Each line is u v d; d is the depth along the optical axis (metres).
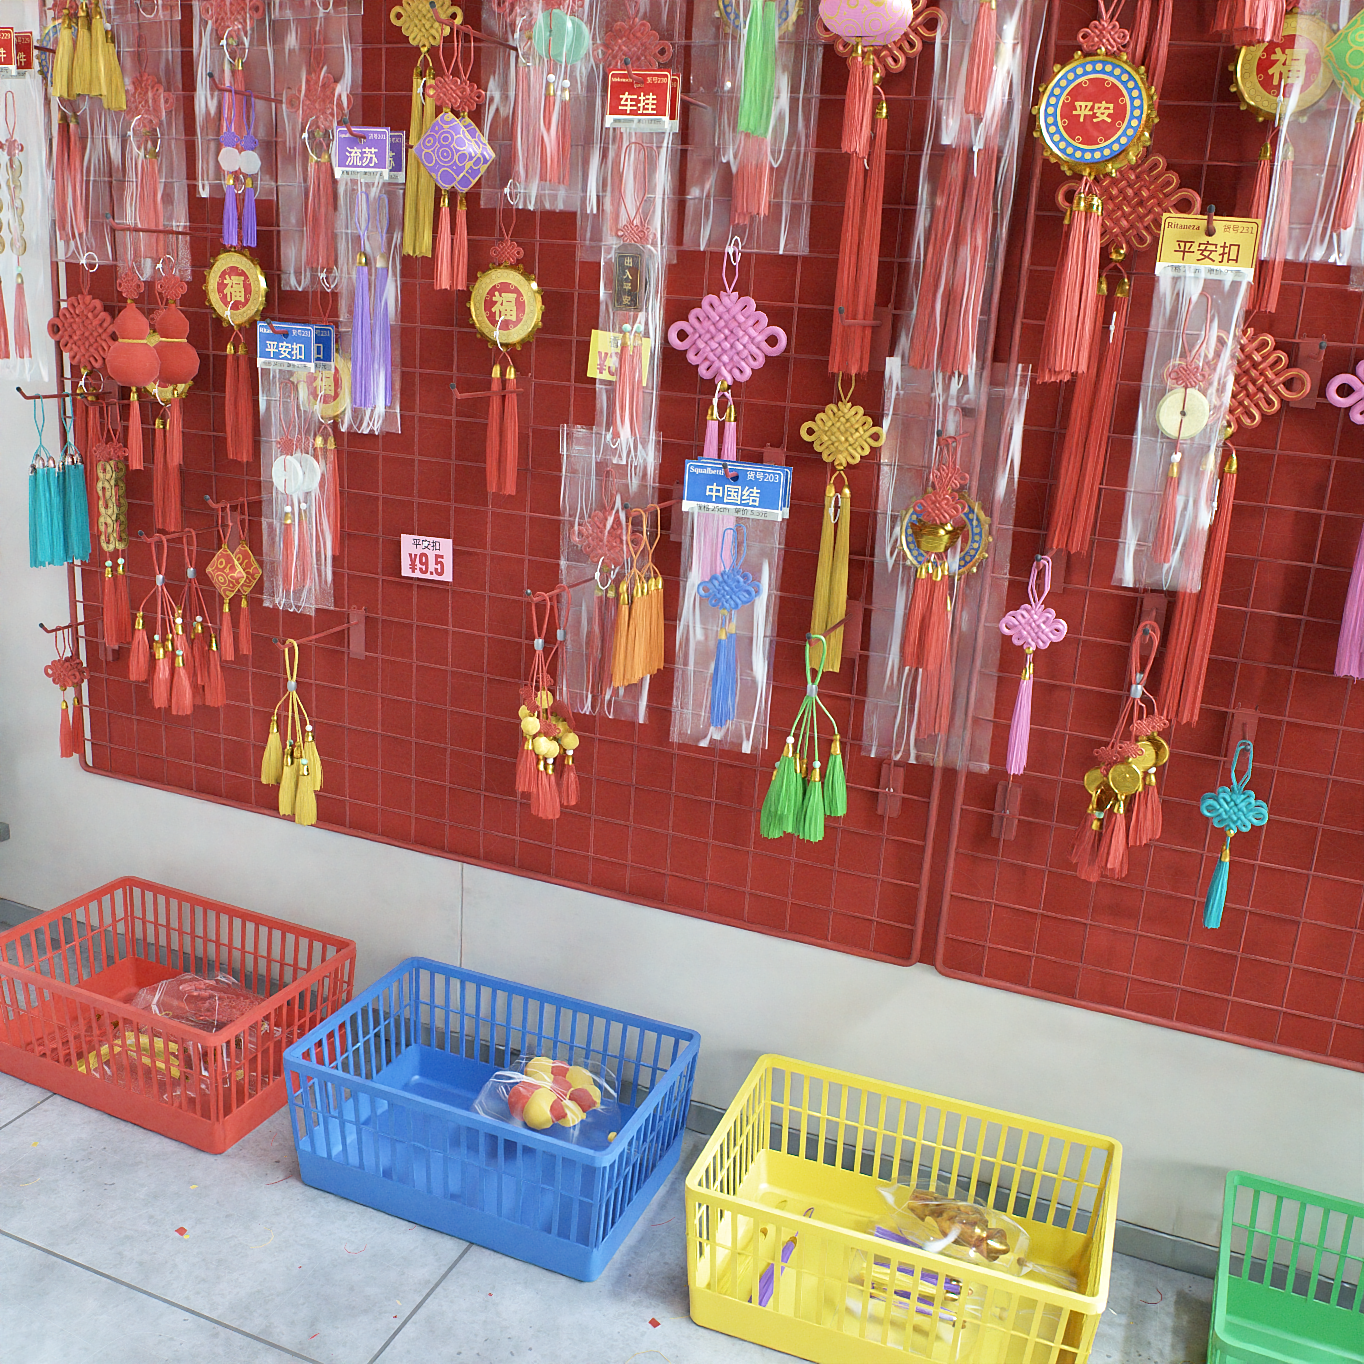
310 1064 1.465
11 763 1.990
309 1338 1.305
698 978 1.625
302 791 1.563
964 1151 1.483
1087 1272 1.417
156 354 1.493
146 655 1.624
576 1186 1.366
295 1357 1.280
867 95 1.168
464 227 1.335
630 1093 1.700
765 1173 1.572
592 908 1.659
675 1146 1.579
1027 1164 1.518
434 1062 1.731
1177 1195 1.459
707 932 1.606
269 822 1.825
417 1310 1.352
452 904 1.739
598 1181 1.353
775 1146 1.637
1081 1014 1.453
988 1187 1.542
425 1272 1.405
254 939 1.808
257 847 1.843
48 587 1.880
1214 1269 1.461
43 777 1.971
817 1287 1.417
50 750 1.953
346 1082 1.446
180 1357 1.270
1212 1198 1.445
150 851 1.923
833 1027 1.571
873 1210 1.533
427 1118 1.418
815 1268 1.445
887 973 1.529
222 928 1.904
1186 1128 1.438
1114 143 1.070
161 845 1.912
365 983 1.826
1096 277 1.132
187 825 1.884
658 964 1.642
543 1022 1.661
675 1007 1.647
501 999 1.745
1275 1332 1.385
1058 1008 1.462
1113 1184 1.347
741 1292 1.403
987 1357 1.334
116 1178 1.515
